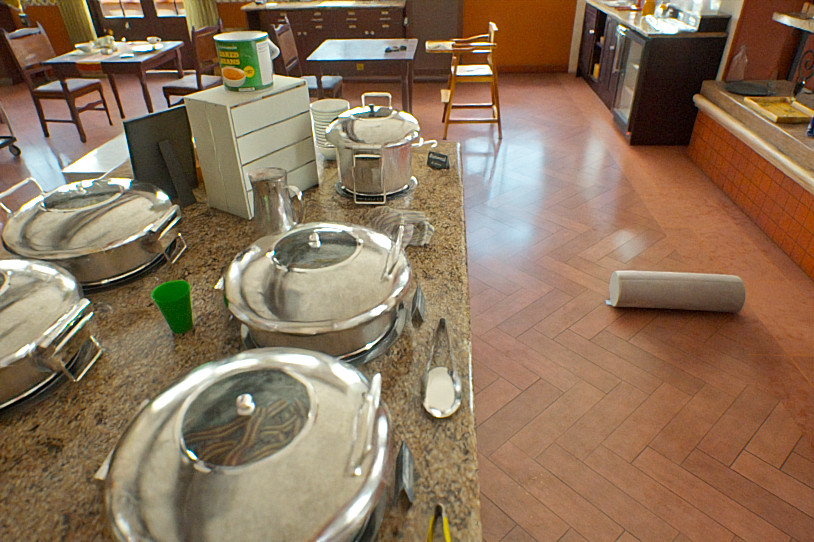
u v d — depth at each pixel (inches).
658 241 133.36
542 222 143.05
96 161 110.81
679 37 169.78
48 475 37.05
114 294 55.23
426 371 43.01
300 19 256.53
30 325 41.02
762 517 71.96
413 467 36.92
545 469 78.99
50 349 41.27
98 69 186.82
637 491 75.63
